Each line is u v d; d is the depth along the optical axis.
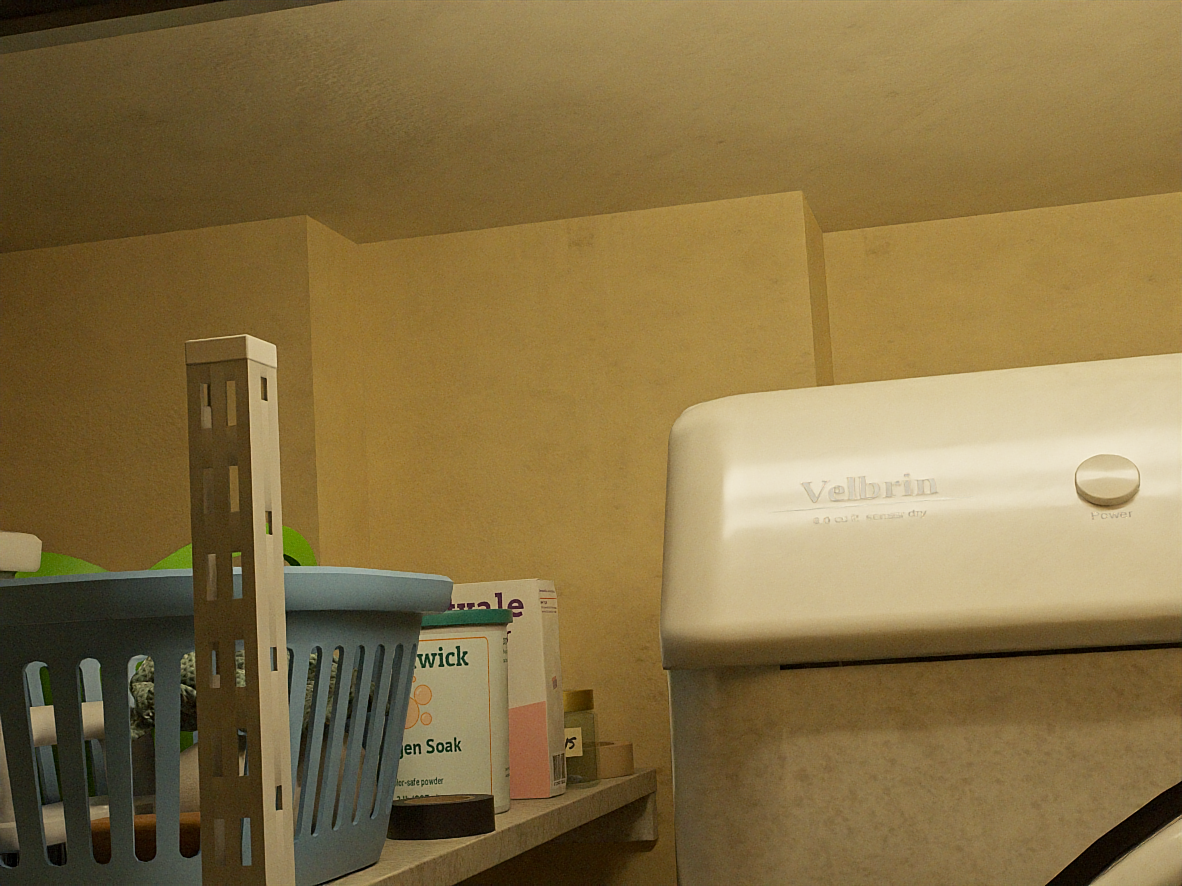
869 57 1.081
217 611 0.614
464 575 1.429
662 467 1.397
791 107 1.173
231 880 0.602
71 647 0.668
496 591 1.160
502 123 1.170
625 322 1.417
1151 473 0.636
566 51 1.037
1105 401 0.667
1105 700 0.599
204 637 0.614
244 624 0.611
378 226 1.427
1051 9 1.015
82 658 0.668
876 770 0.613
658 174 1.320
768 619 0.630
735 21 1.004
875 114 1.200
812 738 0.622
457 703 1.033
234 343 0.623
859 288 1.532
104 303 1.413
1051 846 0.592
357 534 1.426
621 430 1.409
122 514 1.389
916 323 1.516
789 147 1.268
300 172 1.258
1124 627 0.598
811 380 1.374
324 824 0.746
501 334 1.443
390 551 1.447
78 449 1.405
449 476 1.441
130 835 0.674
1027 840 0.595
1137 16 1.035
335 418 1.400
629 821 1.355
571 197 1.372
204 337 1.388
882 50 1.069
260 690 0.608
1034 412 0.671
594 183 1.335
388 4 0.946
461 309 1.454
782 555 0.650
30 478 1.413
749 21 1.005
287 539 1.072
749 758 0.627
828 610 0.626
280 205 1.344
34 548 0.926
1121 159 1.356
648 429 1.403
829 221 1.503
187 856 0.703
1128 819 0.593
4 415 1.425
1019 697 0.607
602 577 1.400
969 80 1.138
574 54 1.043
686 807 0.647
